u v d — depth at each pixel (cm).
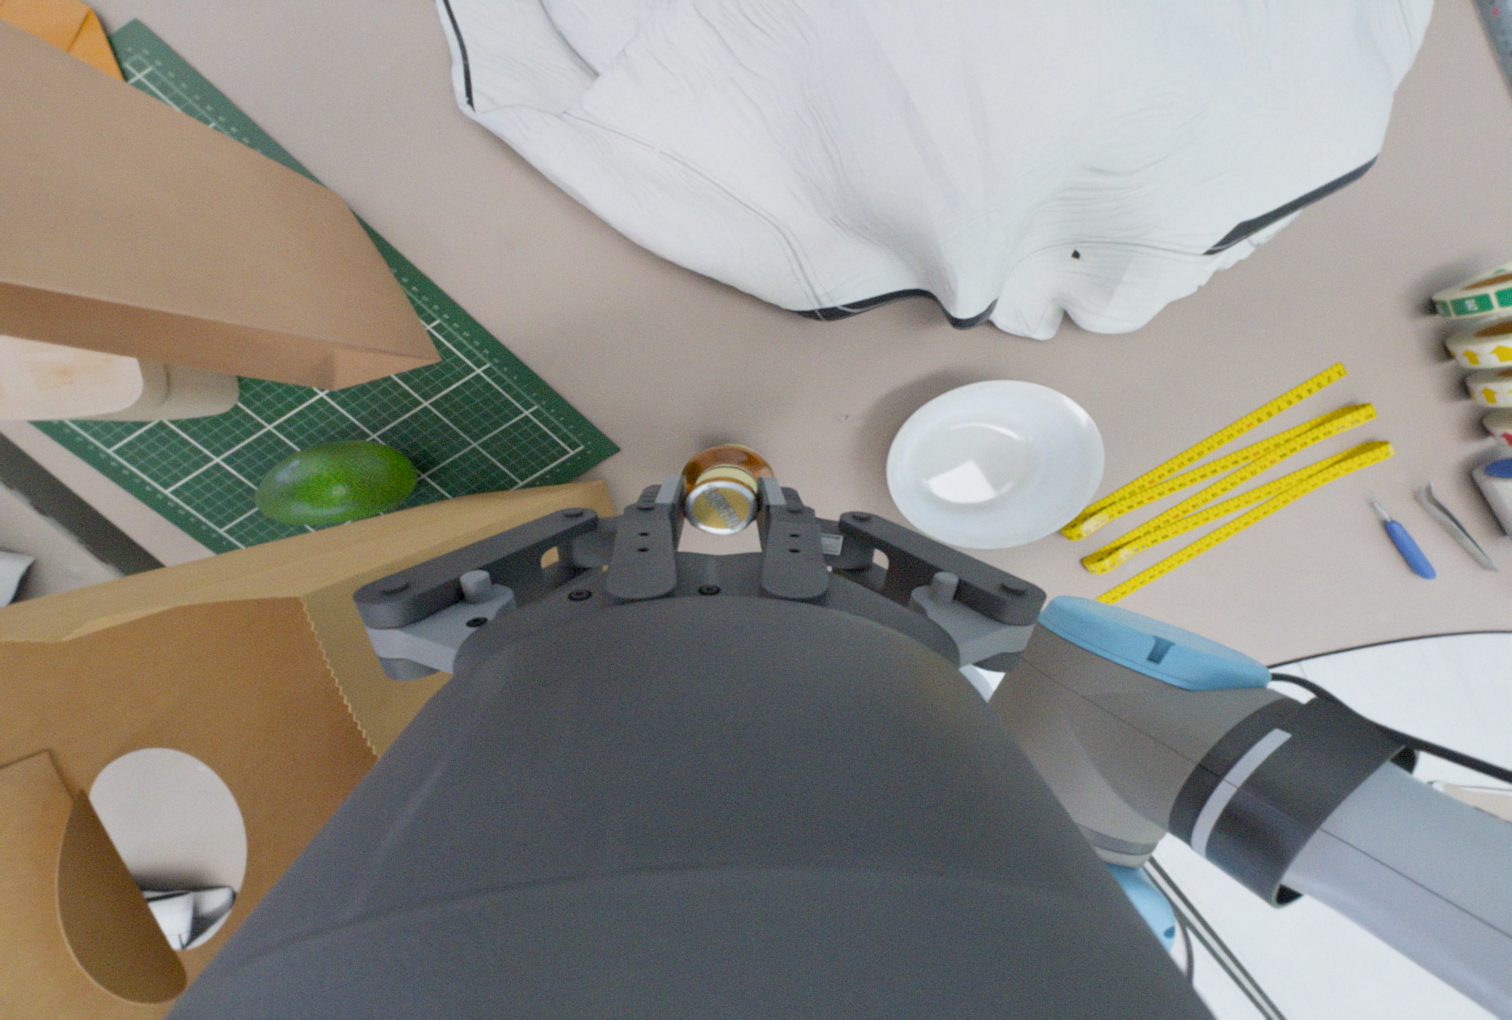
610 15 28.6
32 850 13.0
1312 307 39.2
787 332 36.8
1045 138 23.4
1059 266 34.2
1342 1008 54.0
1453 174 37.9
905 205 26.5
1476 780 49.4
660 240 31.1
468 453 36.6
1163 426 40.2
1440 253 39.1
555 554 24.4
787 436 38.3
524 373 35.8
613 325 35.8
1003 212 26.2
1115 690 21.1
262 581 11.6
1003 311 36.1
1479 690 47.0
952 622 9.7
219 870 42.0
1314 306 39.2
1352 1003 54.0
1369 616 45.1
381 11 31.3
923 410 33.9
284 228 26.6
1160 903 20.7
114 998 14.0
